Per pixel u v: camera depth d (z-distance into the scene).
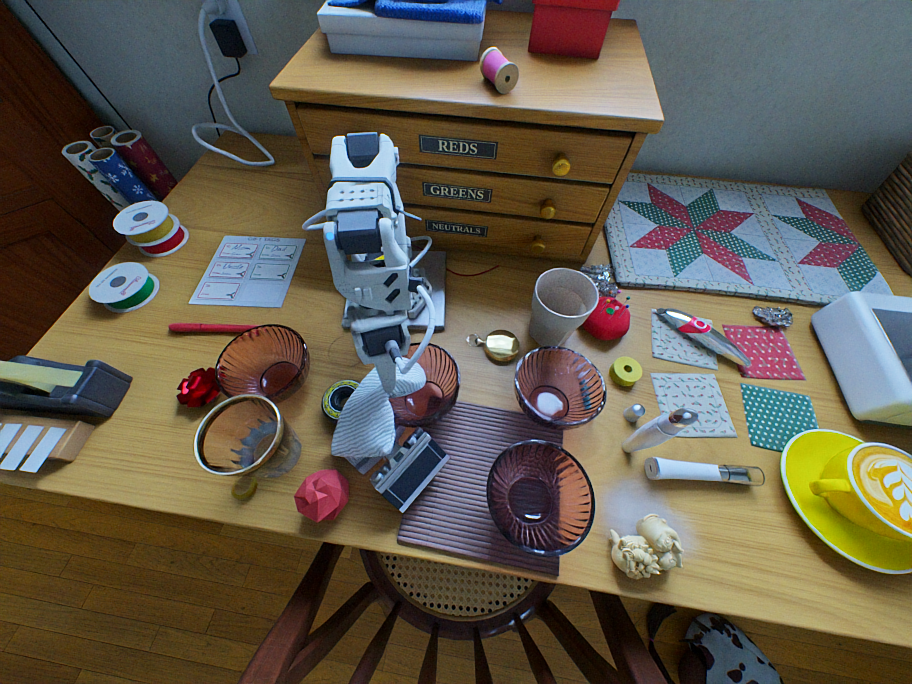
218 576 0.987
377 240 0.269
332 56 0.438
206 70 0.704
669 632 0.932
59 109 0.722
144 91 0.761
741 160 0.696
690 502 0.394
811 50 0.543
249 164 0.681
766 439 0.430
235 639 0.918
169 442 0.423
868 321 0.434
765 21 0.523
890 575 0.360
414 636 0.924
